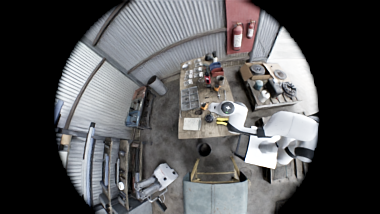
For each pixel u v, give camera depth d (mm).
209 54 1088
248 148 717
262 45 1224
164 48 1447
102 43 1012
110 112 1553
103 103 1389
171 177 1328
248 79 1360
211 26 1038
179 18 925
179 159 1664
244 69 1400
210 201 470
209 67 1118
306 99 878
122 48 1290
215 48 1506
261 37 1072
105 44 1056
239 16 720
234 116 388
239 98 1596
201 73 1103
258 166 1049
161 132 2074
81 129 909
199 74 1139
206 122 869
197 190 546
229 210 391
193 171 1113
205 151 1525
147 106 2351
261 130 276
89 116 1085
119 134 1719
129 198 1283
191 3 685
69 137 538
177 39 1331
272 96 1013
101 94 1347
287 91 898
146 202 1324
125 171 1193
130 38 1130
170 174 1389
